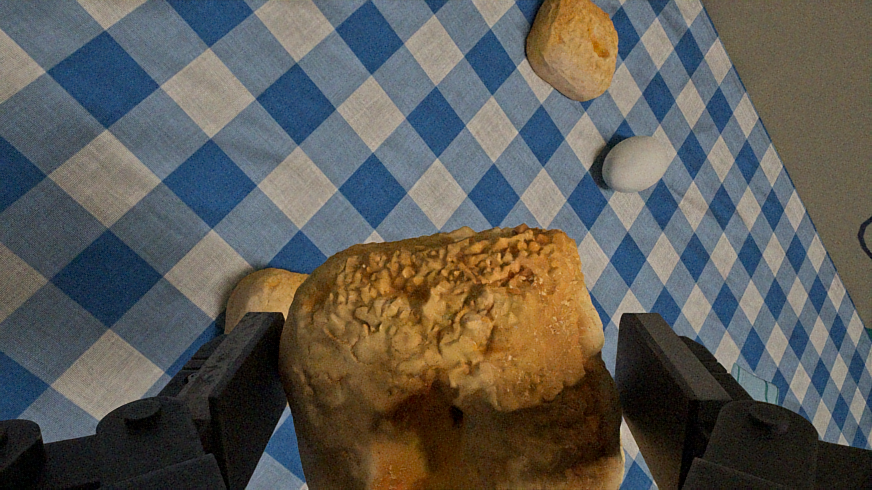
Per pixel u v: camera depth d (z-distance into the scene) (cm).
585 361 10.8
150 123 29.2
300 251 33.3
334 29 34.8
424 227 38.0
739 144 59.1
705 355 11.1
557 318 10.5
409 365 10.1
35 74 26.6
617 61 49.0
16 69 26.2
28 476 7.7
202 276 30.3
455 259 11.0
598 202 47.3
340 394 10.5
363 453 10.3
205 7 30.8
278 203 32.7
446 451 11.3
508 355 10.1
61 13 27.2
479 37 40.9
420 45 38.2
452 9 39.7
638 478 49.2
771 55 56.0
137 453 7.6
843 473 7.8
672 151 52.9
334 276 11.3
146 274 28.9
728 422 8.1
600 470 10.8
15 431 8.1
